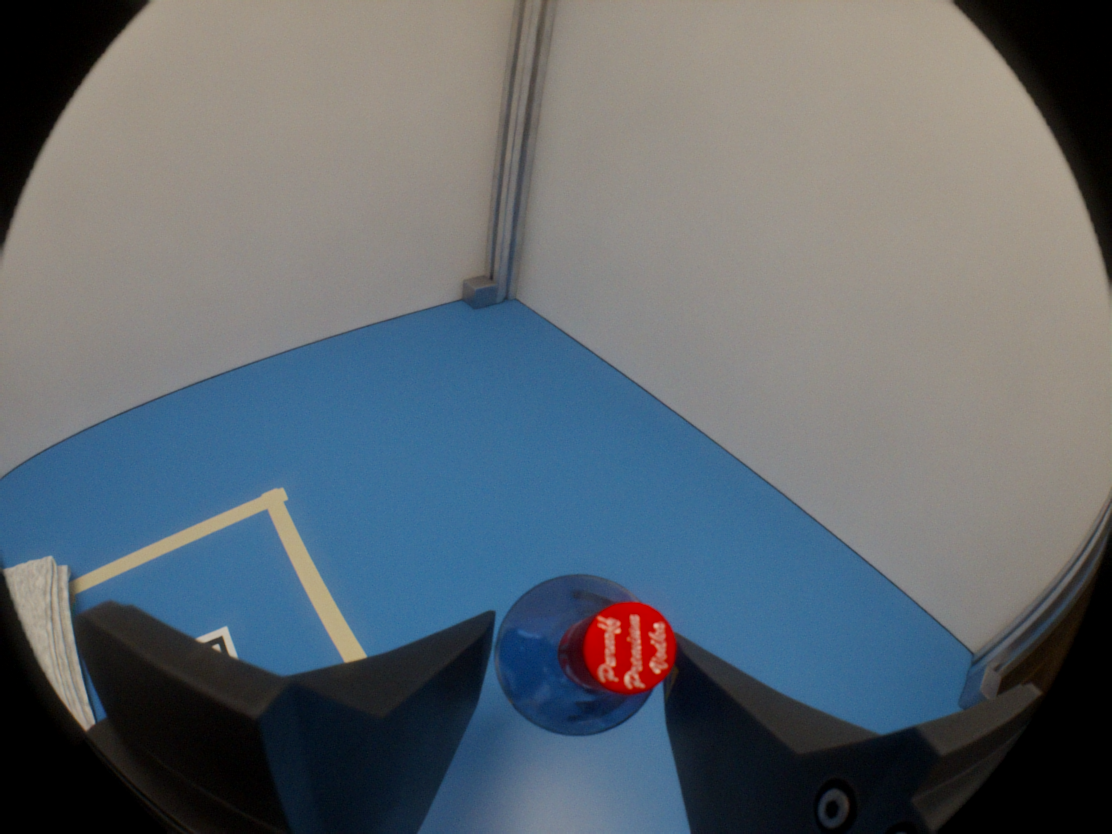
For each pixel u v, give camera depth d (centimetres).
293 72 39.1
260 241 48.6
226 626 30.8
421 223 62.7
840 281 39.0
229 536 37.2
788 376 46.8
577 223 62.0
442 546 41.1
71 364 37.0
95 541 32.0
